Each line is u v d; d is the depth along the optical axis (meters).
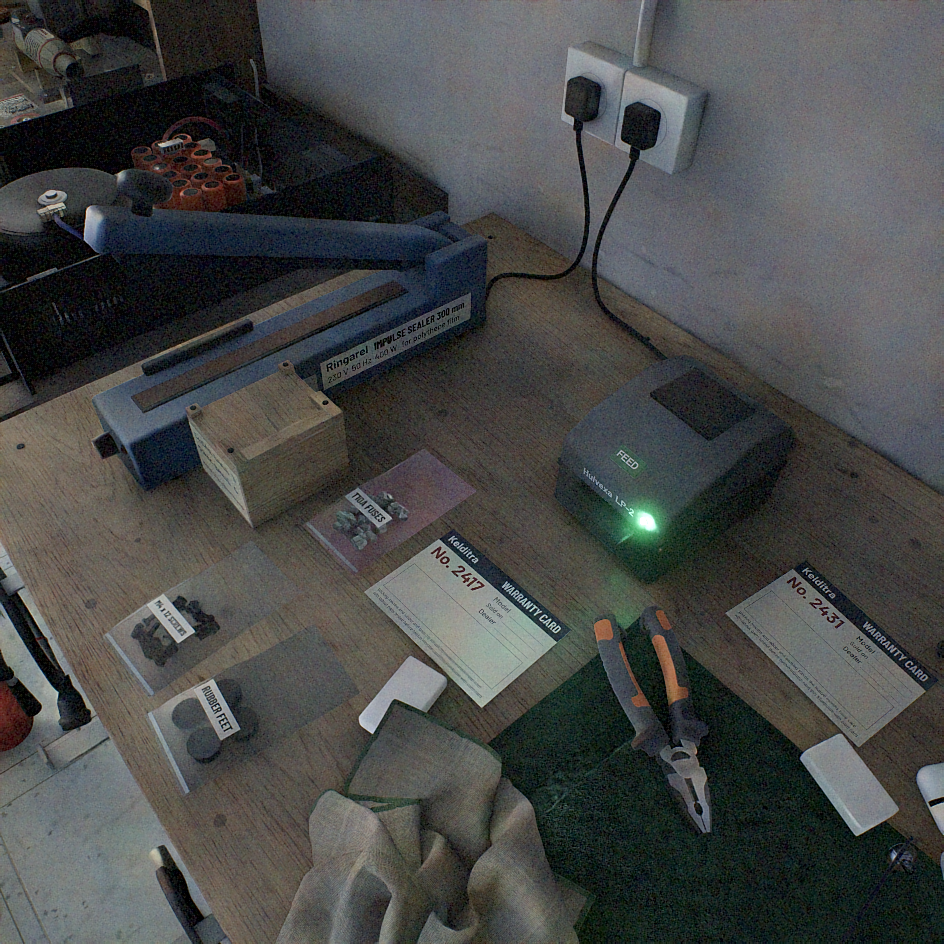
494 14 1.040
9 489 0.820
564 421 0.912
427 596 0.745
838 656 0.714
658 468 0.715
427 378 0.955
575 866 0.586
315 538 0.790
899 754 0.655
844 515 0.830
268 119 1.320
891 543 0.806
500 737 0.653
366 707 0.672
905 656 0.715
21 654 1.644
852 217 0.799
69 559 0.763
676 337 1.022
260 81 1.549
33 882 1.348
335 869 0.562
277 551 0.778
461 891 0.556
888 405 0.867
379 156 1.194
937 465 0.854
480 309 0.998
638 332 1.017
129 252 0.681
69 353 1.047
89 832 1.410
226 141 1.368
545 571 0.772
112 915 1.320
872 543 0.806
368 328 0.894
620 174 1.007
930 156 0.713
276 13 1.442
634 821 0.610
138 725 0.654
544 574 0.769
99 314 1.126
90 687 0.675
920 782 0.629
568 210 1.109
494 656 0.705
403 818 0.585
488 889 0.556
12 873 1.356
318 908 0.555
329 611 0.734
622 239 1.057
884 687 0.694
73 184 1.166
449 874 0.555
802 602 0.752
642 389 0.764
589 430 0.754
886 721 0.672
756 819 0.612
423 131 1.275
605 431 0.748
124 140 1.377
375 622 0.728
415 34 1.178
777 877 0.583
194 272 1.102
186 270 1.092
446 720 0.666
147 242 0.685
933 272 0.761
